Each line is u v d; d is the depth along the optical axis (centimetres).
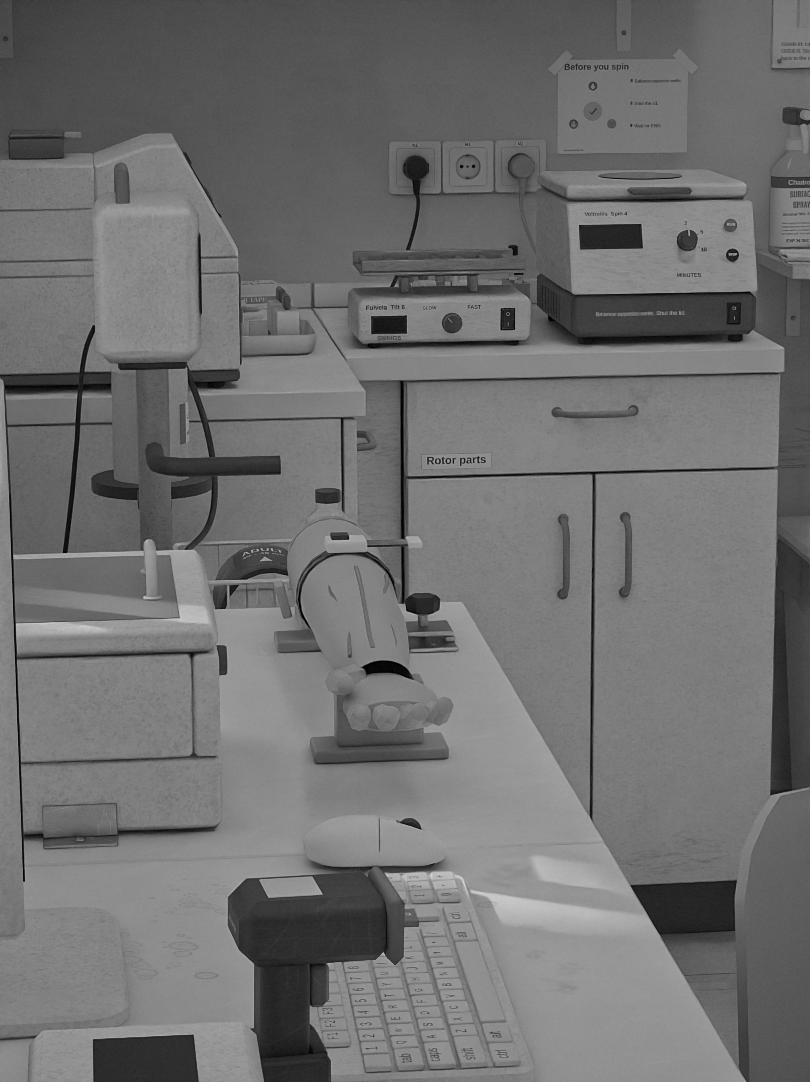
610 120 436.9
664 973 191.9
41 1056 146.8
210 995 188.3
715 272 392.5
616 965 193.5
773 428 393.7
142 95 427.7
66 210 348.1
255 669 274.6
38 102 426.1
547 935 199.6
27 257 348.6
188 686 220.4
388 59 430.9
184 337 311.3
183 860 217.1
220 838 222.0
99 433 351.4
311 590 266.7
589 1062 176.5
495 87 433.8
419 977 186.3
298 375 366.4
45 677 218.8
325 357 382.7
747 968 201.9
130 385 334.8
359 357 383.6
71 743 220.1
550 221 406.5
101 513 353.6
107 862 216.5
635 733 400.8
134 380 334.5
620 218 392.2
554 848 219.0
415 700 230.9
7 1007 182.5
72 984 186.6
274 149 431.8
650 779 402.5
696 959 404.0
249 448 354.1
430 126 433.9
